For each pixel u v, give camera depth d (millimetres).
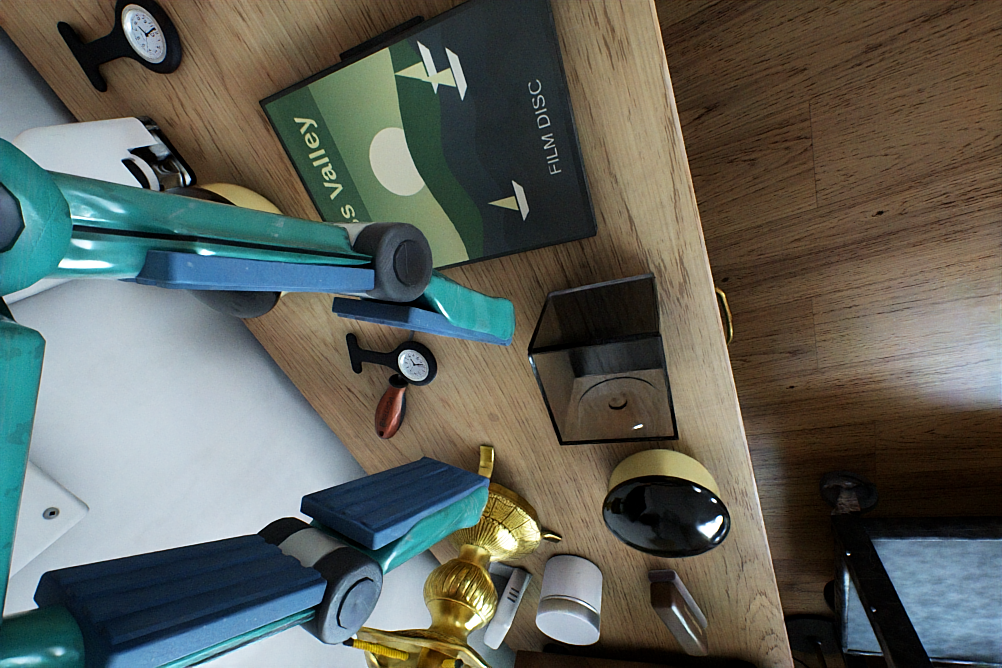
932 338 849
